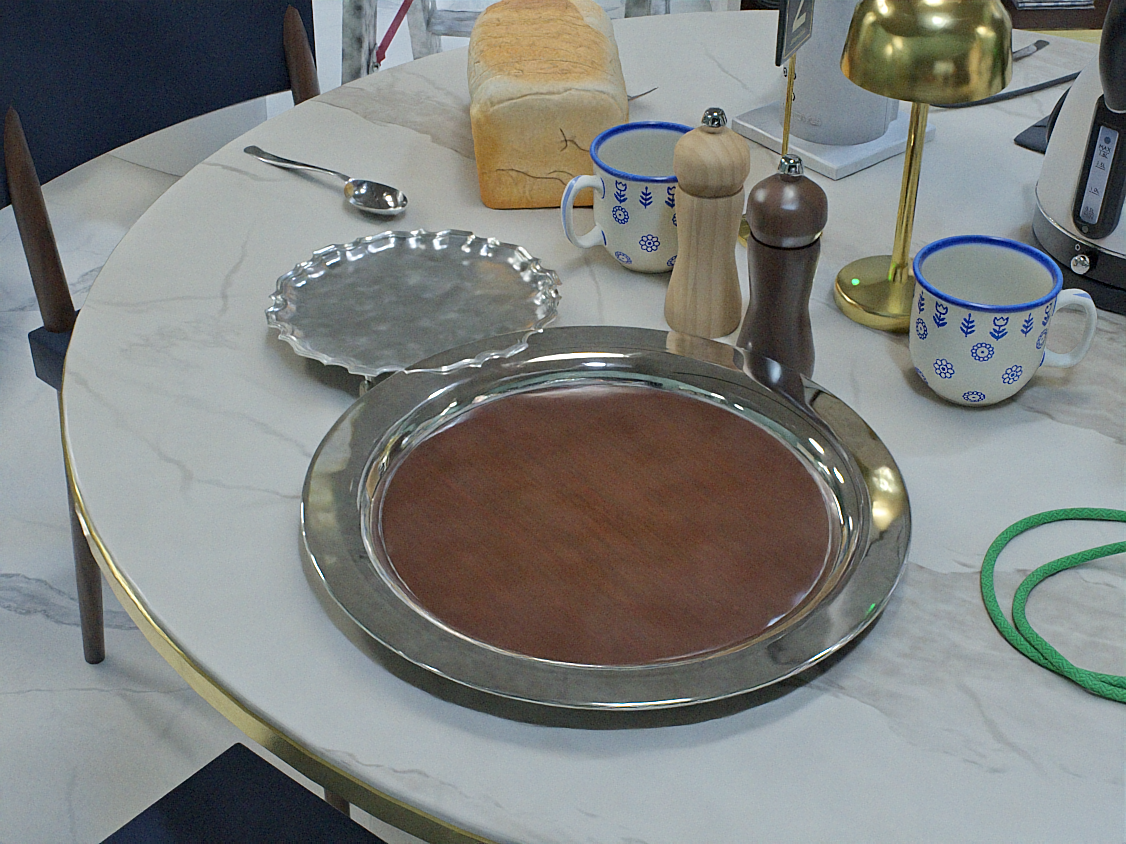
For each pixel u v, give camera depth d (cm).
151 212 134.8
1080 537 102.4
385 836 180.8
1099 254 121.6
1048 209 124.9
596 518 102.0
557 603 95.9
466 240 126.3
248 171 140.6
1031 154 143.7
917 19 108.5
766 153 143.7
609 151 127.3
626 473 105.5
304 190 138.0
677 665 89.7
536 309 118.8
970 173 140.9
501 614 95.1
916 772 87.0
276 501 104.9
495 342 113.9
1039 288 112.6
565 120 131.2
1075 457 109.0
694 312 119.1
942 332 109.5
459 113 149.8
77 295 269.9
